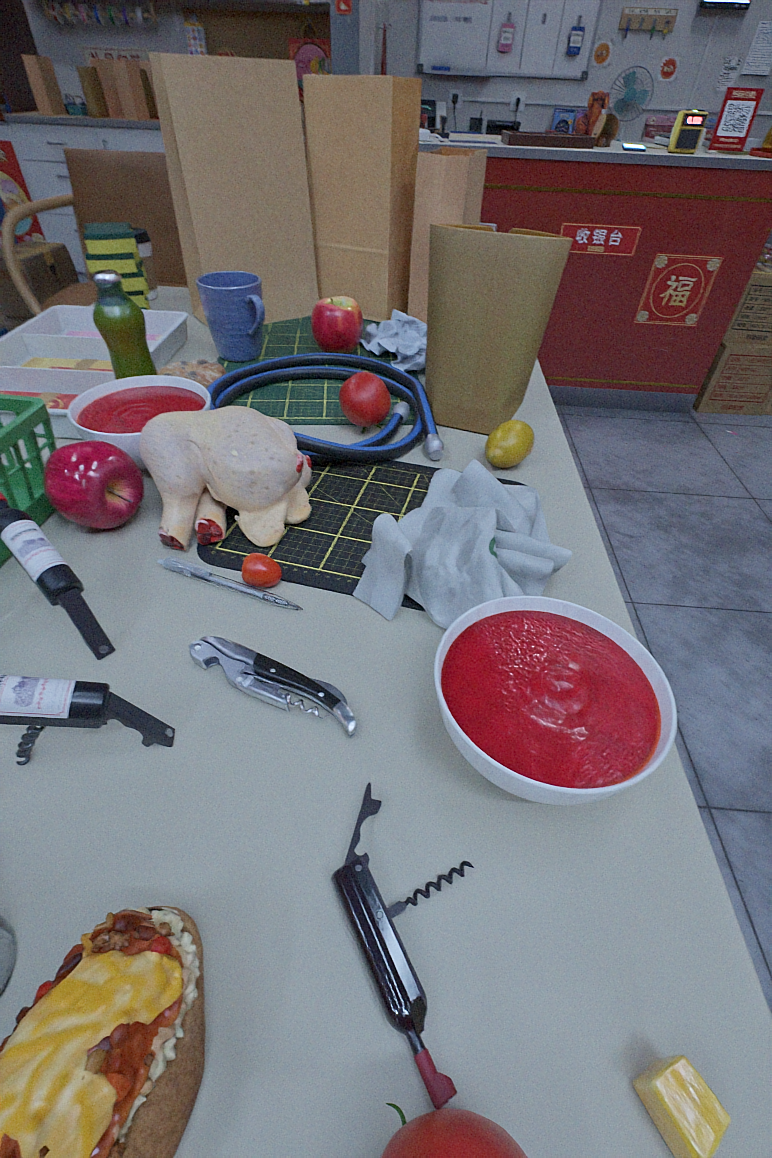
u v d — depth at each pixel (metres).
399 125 0.778
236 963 0.263
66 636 0.409
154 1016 0.199
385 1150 0.189
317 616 0.433
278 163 0.812
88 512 0.460
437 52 3.097
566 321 2.226
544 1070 0.238
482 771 0.293
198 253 0.863
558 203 1.953
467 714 0.307
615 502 1.910
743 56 3.030
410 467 0.597
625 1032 0.249
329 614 0.435
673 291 2.122
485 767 0.285
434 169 0.795
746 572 1.655
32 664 0.389
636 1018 0.252
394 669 0.397
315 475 0.579
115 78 2.917
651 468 2.090
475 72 3.099
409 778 0.335
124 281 0.852
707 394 2.409
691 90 3.142
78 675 0.383
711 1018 0.253
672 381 2.364
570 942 0.274
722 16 2.933
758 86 3.111
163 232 1.975
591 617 0.357
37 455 0.478
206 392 0.579
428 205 0.821
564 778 0.281
